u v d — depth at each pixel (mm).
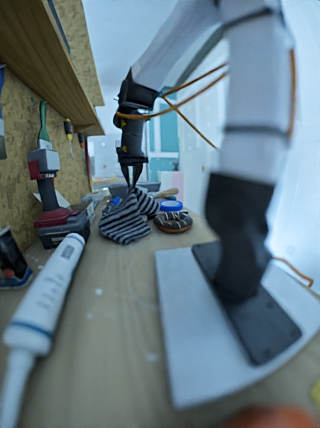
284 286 114
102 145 2093
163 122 2312
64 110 363
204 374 50
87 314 112
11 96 123
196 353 68
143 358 73
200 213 2182
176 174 2497
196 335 85
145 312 124
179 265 186
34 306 72
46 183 210
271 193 68
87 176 841
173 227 305
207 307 114
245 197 84
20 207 213
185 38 89
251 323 79
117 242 282
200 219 405
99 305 128
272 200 68
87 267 195
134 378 54
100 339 86
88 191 848
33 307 70
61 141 432
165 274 169
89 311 117
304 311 72
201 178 2004
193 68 1386
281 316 74
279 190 829
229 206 91
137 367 64
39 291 89
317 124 410
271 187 67
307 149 535
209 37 739
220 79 103
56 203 241
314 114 402
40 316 69
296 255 693
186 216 346
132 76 158
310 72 278
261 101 58
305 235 629
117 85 1769
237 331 76
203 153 1827
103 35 650
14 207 192
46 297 90
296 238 702
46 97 243
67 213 254
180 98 2110
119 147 339
